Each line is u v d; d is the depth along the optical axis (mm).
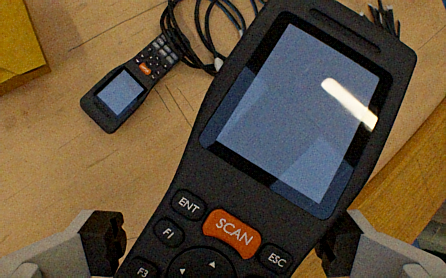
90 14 364
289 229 79
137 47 387
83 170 365
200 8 415
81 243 79
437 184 569
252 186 81
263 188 81
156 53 370
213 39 423
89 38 365
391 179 511
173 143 405
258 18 92
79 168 363
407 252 66
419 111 583
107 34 373
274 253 75
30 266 61
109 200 377
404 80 88
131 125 386
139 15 387
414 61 90
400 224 525
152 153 396
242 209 80
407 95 568
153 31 394
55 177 353
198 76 416
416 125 579
